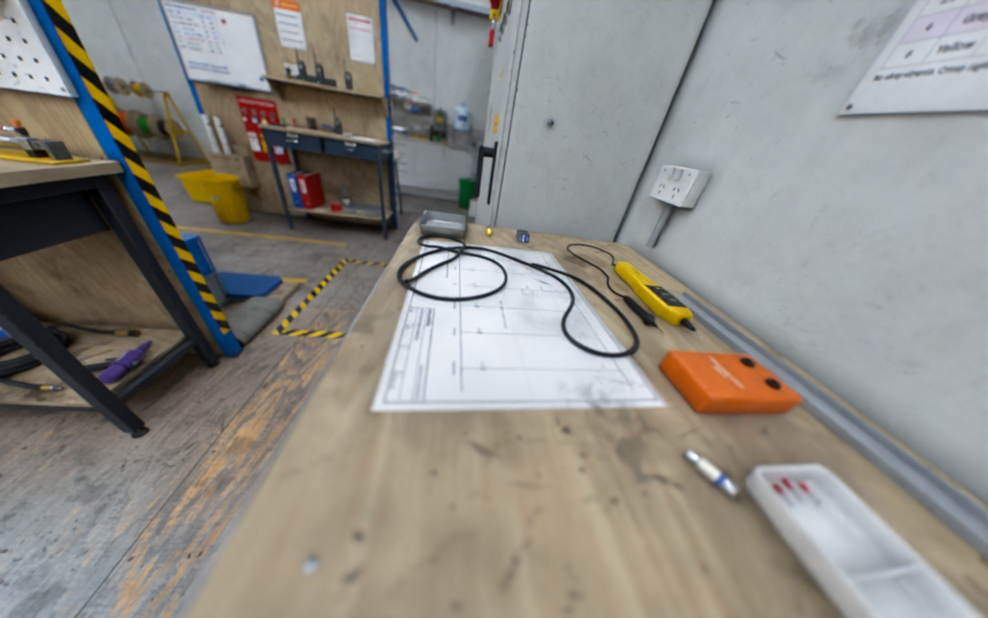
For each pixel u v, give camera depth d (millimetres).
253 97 2348
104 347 983
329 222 2988
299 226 2760
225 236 2318
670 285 553
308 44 2185
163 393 1068
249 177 2612
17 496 738
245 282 1685
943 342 262
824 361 350
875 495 218
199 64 2181
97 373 893
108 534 711
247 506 152
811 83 384
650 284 477
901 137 298
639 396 274
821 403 305
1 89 667
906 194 292
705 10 550
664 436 237
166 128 3927
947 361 259
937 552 186
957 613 146
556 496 183
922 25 283
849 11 346
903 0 300
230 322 1362
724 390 258
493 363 282
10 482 760
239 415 1046
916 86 286
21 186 616
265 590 126
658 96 632
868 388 310
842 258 341
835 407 300
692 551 167
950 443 253
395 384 240
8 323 617
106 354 960
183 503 795
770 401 261
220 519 779
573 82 604
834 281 347
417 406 225
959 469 247
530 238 677
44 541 676
